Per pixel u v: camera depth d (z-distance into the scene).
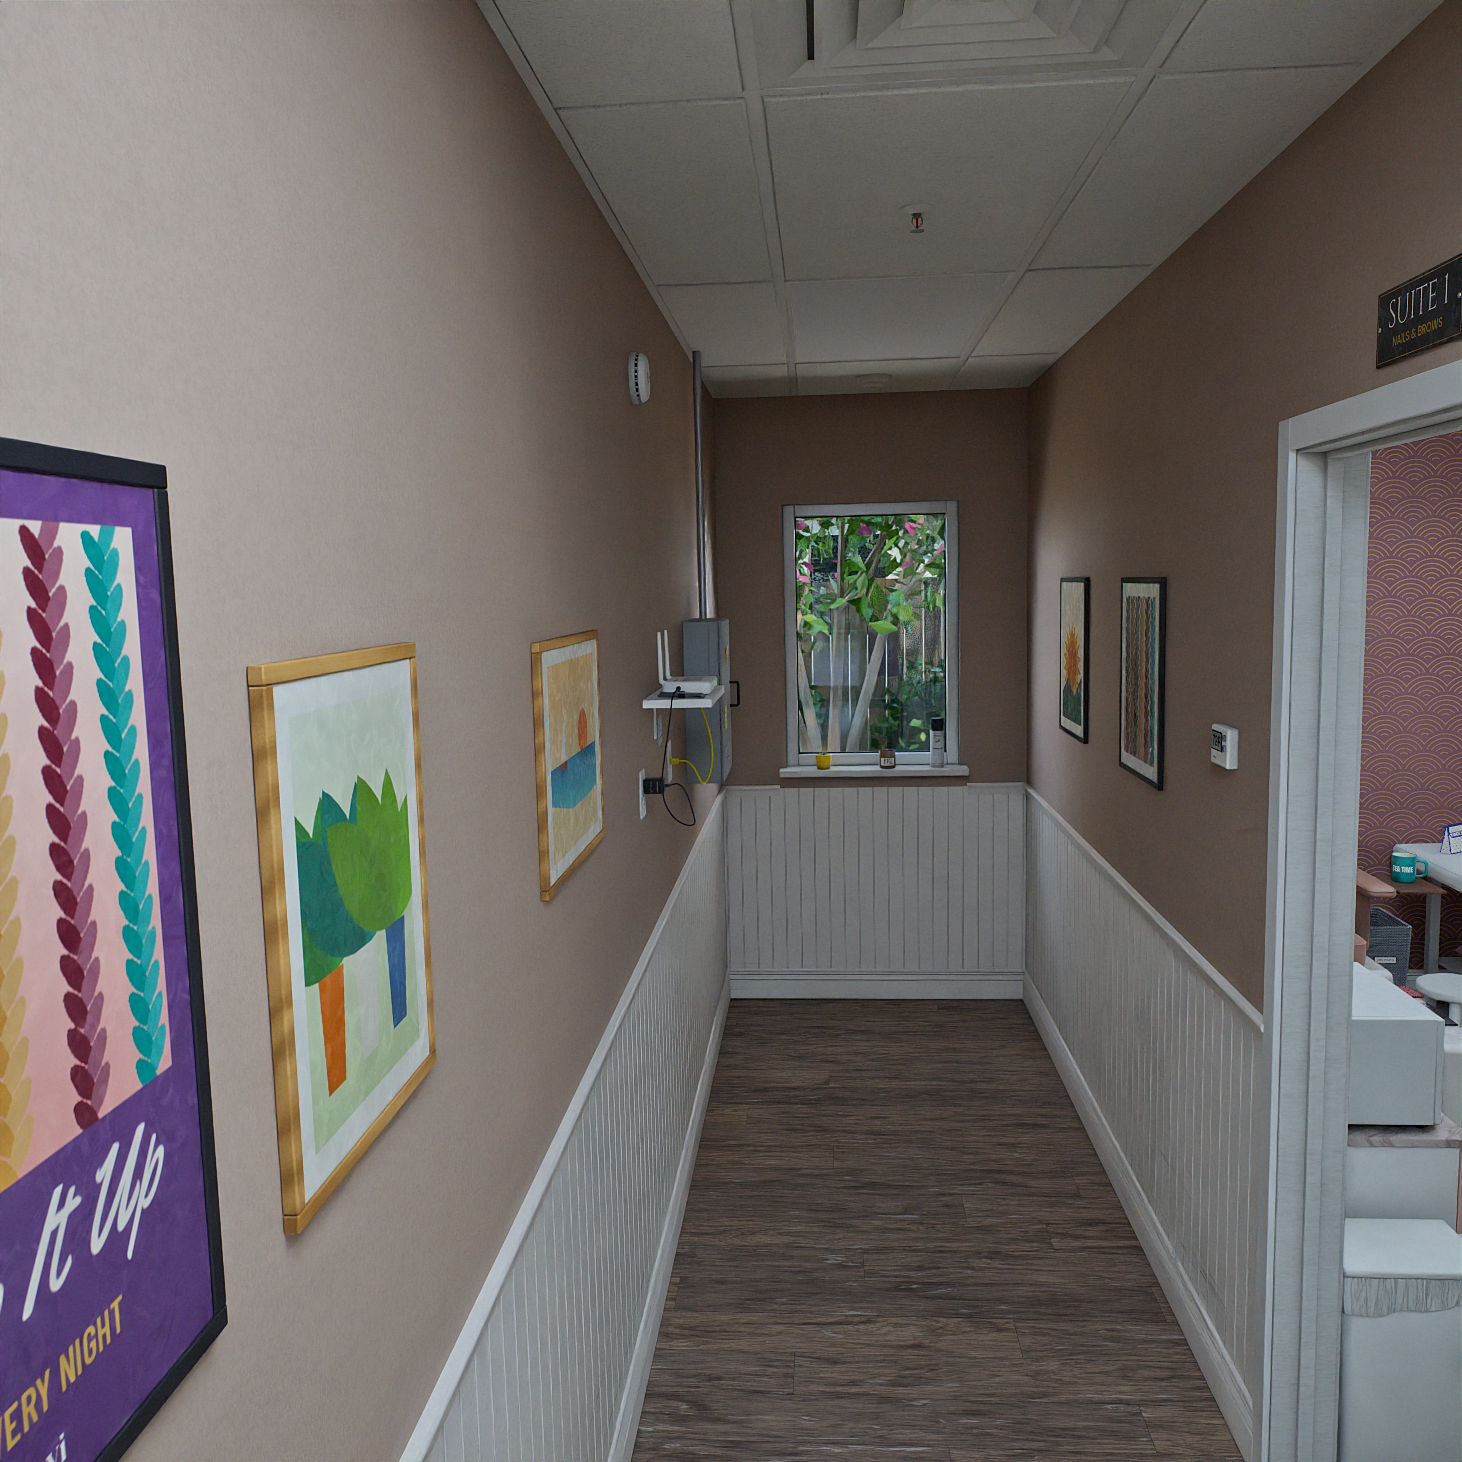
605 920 2.479
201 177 0.892
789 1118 4.244
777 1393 2.810
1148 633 3.222
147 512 0.791
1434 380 1.703
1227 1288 2.696
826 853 5.376
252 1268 0.945
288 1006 0.983
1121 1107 3.653
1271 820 2.350
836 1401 2.778
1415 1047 2.652
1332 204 2.065
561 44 1.747
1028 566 5.141
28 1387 0.662
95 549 0.734
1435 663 5.085
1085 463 4.010
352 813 1.127
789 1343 2.993
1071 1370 2.867
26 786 0.667
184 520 0.861
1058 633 4.511
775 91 1.949
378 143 1.254
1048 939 4.806
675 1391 2.827
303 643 1.055
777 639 5.286
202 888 0.878
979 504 5.156
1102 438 3.765
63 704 0.701
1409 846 5.058
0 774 0.646
